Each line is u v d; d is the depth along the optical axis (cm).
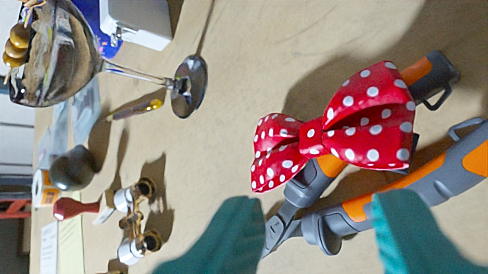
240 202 8.7
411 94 16.0
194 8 36.1
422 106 17.4
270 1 27.1
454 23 16.6
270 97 25.9
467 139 14.1
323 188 20.2
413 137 14.8
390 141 14.3
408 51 18.2
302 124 19.6
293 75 24.4
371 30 20.0
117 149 48.4
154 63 42.2
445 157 14.6
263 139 22.2
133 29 35.6
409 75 16.1
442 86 15.6
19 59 25.3
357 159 15.2
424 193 15.1
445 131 16.4
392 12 19.1
